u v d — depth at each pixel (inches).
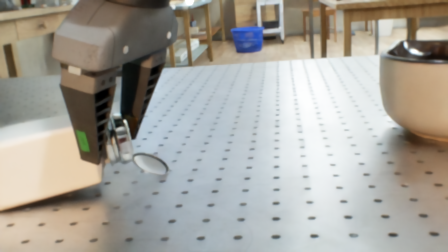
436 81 17.16
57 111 28.73
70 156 15.66
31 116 28.03
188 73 37.72
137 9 14.04
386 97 19.45
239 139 20.91
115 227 13.99
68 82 13.63
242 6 296.68
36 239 13.67
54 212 15.29
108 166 18.95
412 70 17.72
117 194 16.26
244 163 18.11
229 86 31.77
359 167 16.87
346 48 101.09
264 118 23.78
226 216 14.11
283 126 22.24
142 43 14.89
